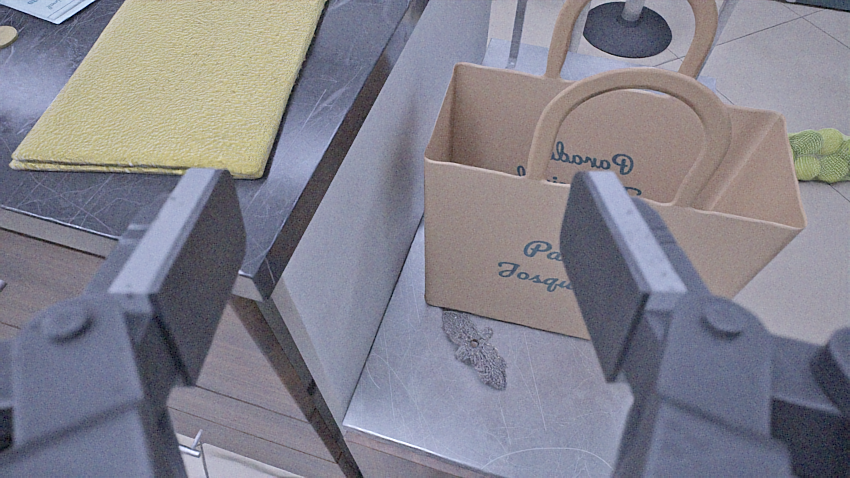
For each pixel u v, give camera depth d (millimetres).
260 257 279
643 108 476
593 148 529
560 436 533
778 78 1787
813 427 68
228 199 102
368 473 688
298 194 304
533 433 535
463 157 587
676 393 61
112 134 316
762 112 451
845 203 1473
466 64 486
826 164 1476
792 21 1980
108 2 418
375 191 458
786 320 1264
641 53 1838
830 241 1398
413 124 532
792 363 71
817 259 1365
